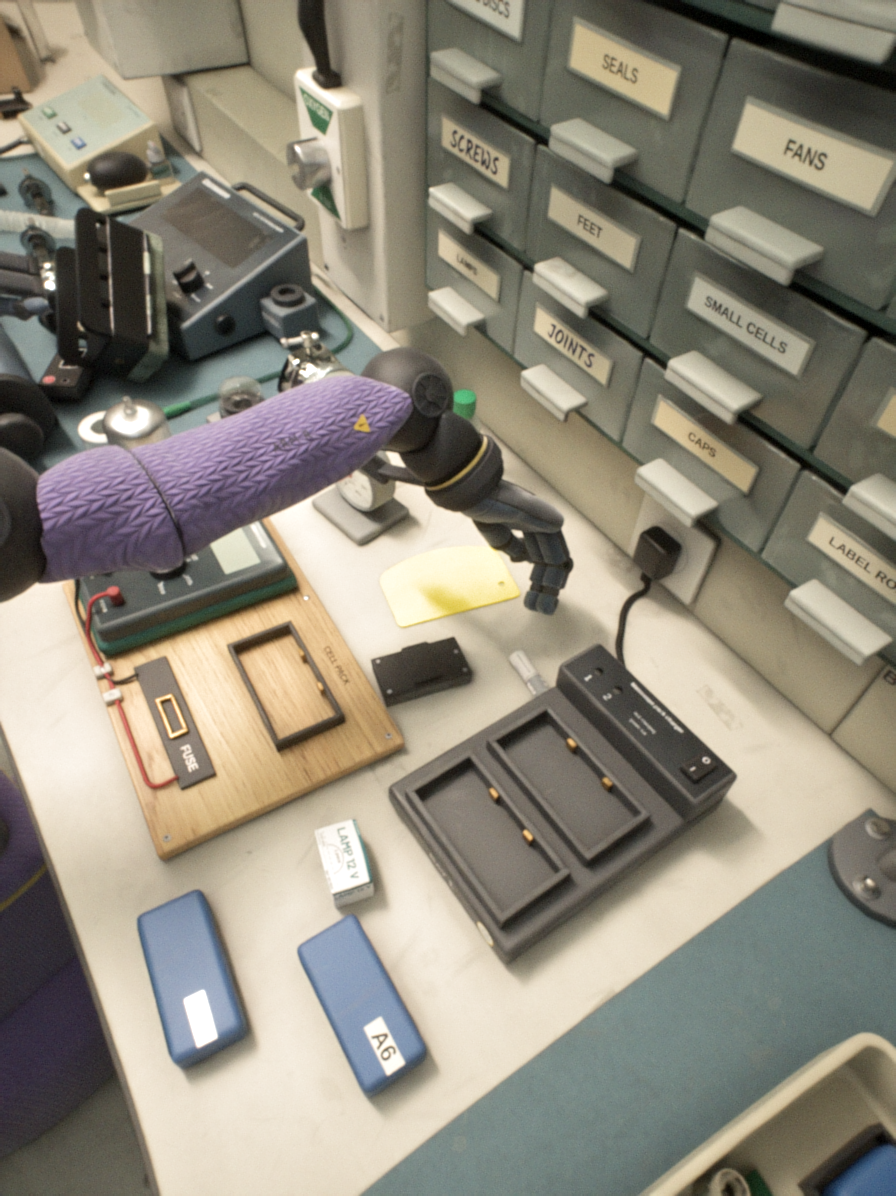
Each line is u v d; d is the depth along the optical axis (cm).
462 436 56.2
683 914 57.8
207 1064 51.5
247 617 72.1
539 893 54.1
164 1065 51.5
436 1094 50.6
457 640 73.0
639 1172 48.4
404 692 67.2
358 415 52.0
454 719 67.6
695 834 61.6
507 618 74.8
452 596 76.1
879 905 57.2
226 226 101.8
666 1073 51.5
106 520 44.1
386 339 103.7
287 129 115.6
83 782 63.6
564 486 84.1
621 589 77.3
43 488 42.7
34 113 130.2
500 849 57.4
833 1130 47.5
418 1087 50.8
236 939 56.2
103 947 55.8
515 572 78.5
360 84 68.6
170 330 97.1
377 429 52.7
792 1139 47.1
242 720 65.3
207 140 129.5
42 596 75.5
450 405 56.1
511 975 55.0
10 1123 117.5
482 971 55.1
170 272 99.8
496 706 68.5
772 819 62.6
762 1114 43.5
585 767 61.6
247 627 71.4
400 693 67.1
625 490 75.7
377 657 69.4
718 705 69.1
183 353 97.9
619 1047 52.3
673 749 59.1
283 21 115.5
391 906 57.7
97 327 85.6
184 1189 47.8
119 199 120.0
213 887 58.4
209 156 131.7
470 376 91.0
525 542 69.3
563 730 62.4
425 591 76.5
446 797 59.8
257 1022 53.0
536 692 68.1
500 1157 48.6
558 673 64.6
